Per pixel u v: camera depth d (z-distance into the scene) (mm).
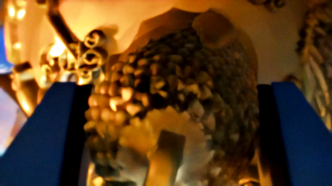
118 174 112
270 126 121
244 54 139
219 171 111
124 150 110
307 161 112
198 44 117
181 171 109
